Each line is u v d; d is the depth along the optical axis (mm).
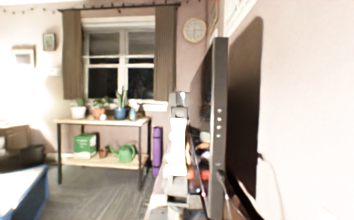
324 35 243
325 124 238
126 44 1652
